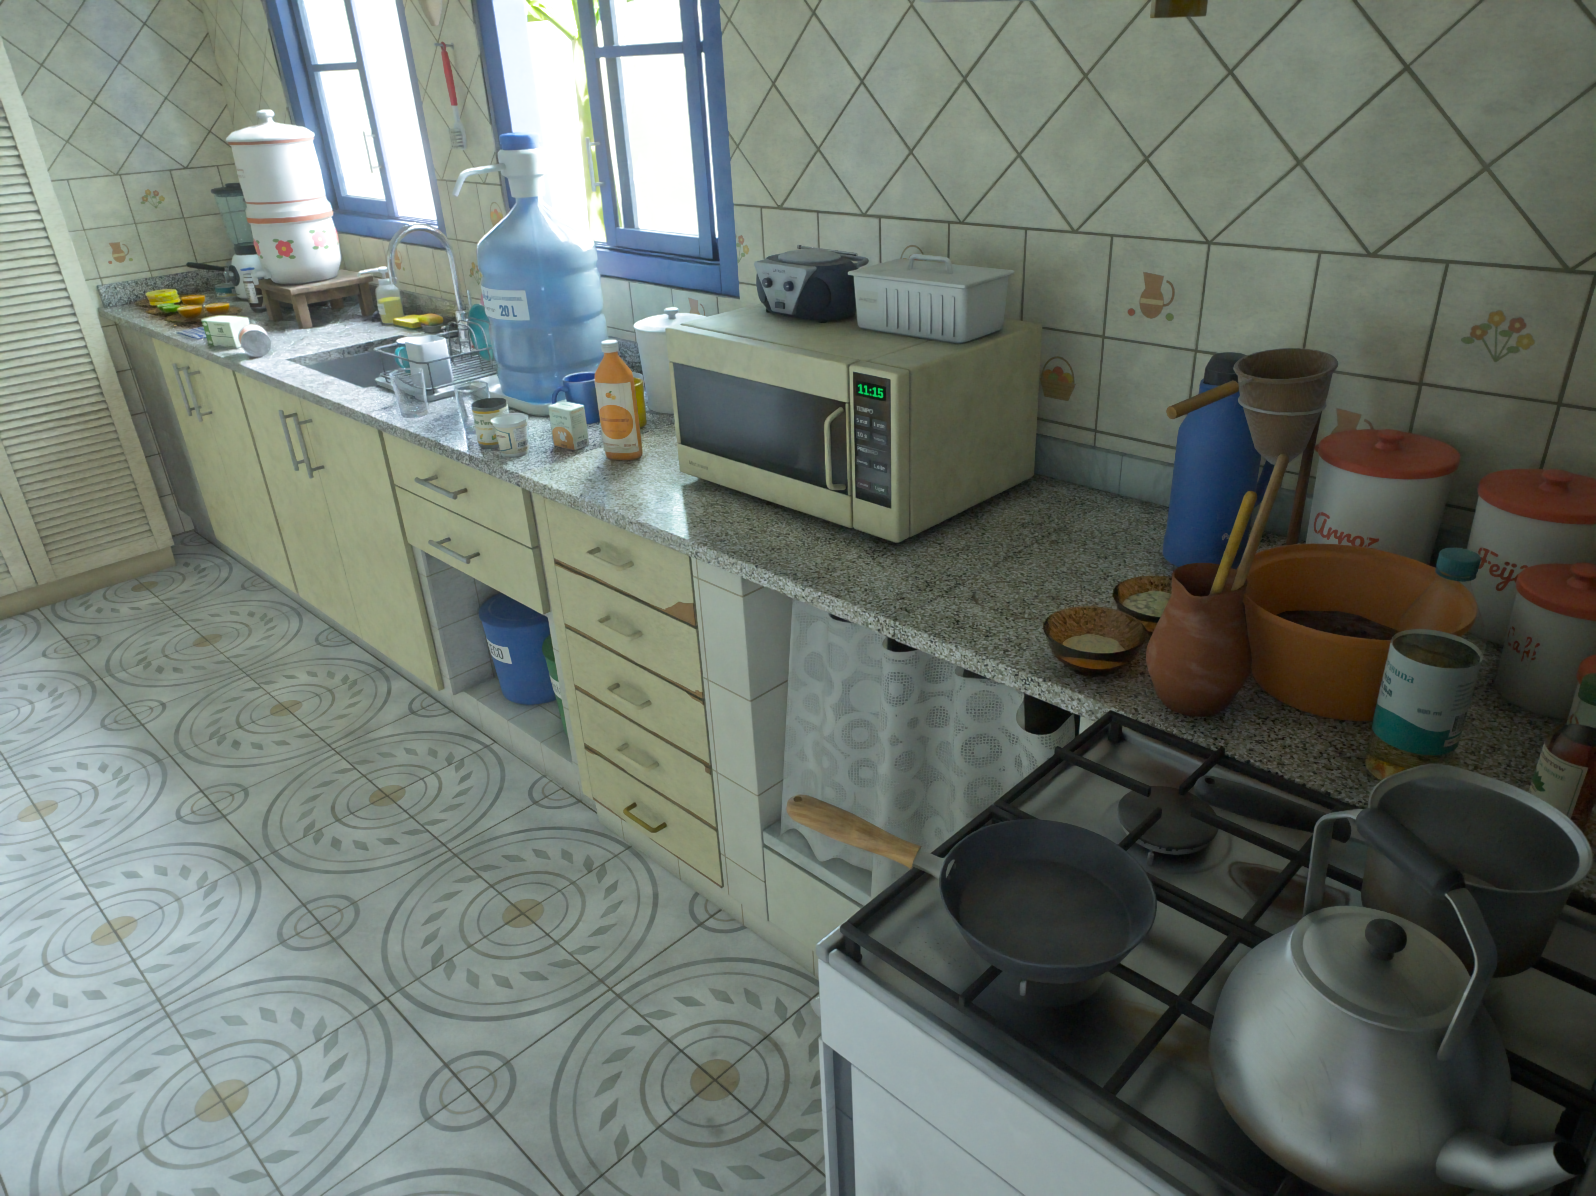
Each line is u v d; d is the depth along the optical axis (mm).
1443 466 1359
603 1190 1697
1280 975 725
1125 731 1229
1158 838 1044
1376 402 1525
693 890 2296
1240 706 1256
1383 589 1321
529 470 2097
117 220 3788
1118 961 856
